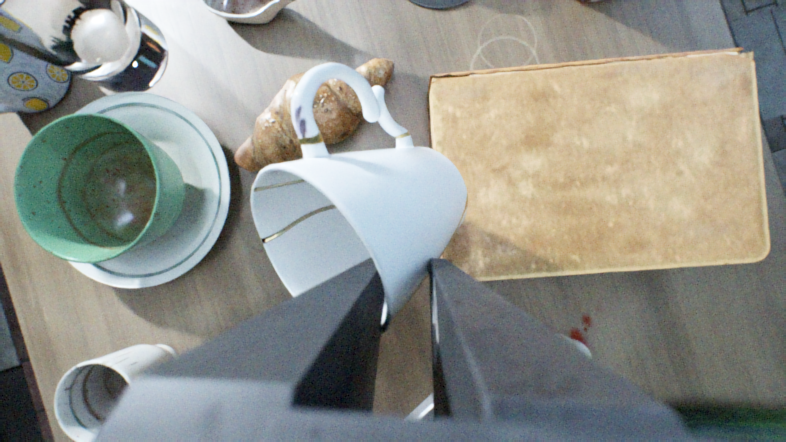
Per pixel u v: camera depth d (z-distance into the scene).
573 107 0.205
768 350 0.250
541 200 0.205
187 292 0.265
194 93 0.266
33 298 0.270
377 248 0.090
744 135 0.201
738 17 0.981
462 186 0.161
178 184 0.229
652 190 0.203
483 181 0.206
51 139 0.212
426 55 0.260
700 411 0.233
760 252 0.200
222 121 0.265
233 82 0.265
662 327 0.253
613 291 0.254
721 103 0.202
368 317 0.077
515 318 0.051
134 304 0.267
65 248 0.211
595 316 0.254
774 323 0.250
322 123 0.222
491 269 0.206
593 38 0.255
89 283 0.268
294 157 0.243
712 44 0.252
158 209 0.205
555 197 0.205
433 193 0.129
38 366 0.269
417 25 0.260
